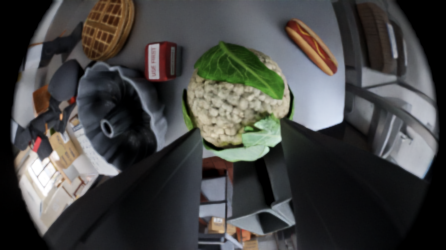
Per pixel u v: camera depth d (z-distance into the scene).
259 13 0.171
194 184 0.055
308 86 0.235
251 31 0.191
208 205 1.188
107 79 0.211
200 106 0.144
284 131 0.058
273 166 0.730
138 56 0.209
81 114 0.183
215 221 1.282
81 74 0.162
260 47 0.205
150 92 0.193
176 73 0.206
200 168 0.064
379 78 0.227
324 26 0.163
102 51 0.162
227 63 0.118
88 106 0.198
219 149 0.243
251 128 0.132
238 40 0.200
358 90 0.250
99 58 0.168
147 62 0.151
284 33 0.187
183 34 0.194
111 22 0.132
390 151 0.382
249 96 0.124
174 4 0.160
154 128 0.185
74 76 0.138
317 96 0.243
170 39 0.197
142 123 0.271
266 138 0.138
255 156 0.164
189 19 0.179
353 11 0.138
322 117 0.268
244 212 0.597
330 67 0.184
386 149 0.407
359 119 0.814
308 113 0.265
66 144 0.305
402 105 0.226
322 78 0.222
